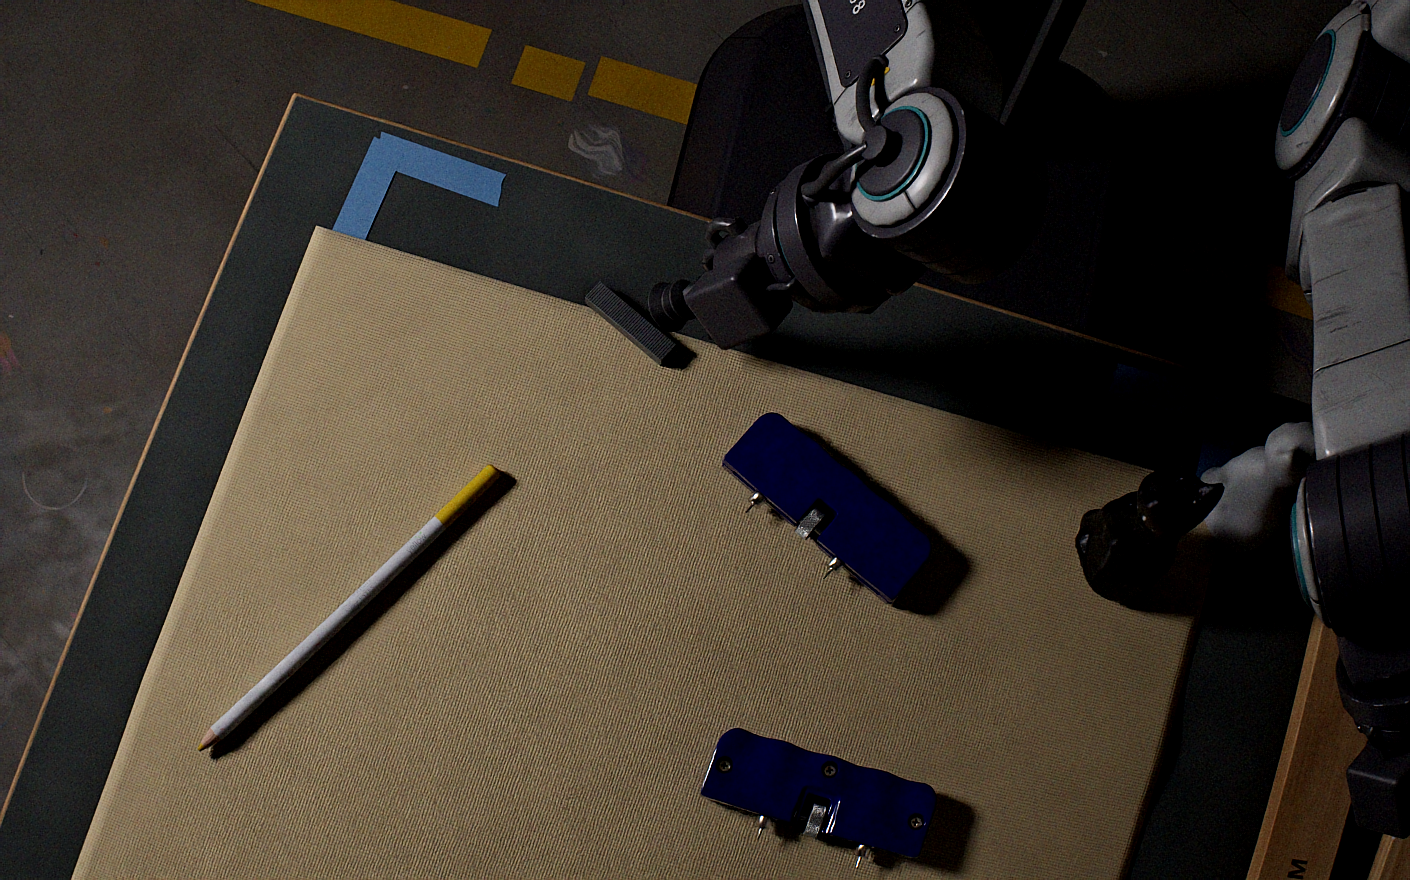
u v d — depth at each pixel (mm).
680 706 837
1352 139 756
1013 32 1390
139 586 875
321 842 821
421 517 880
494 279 924
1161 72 1922
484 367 907
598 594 859
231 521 884
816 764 808
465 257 931
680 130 1929
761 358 900
